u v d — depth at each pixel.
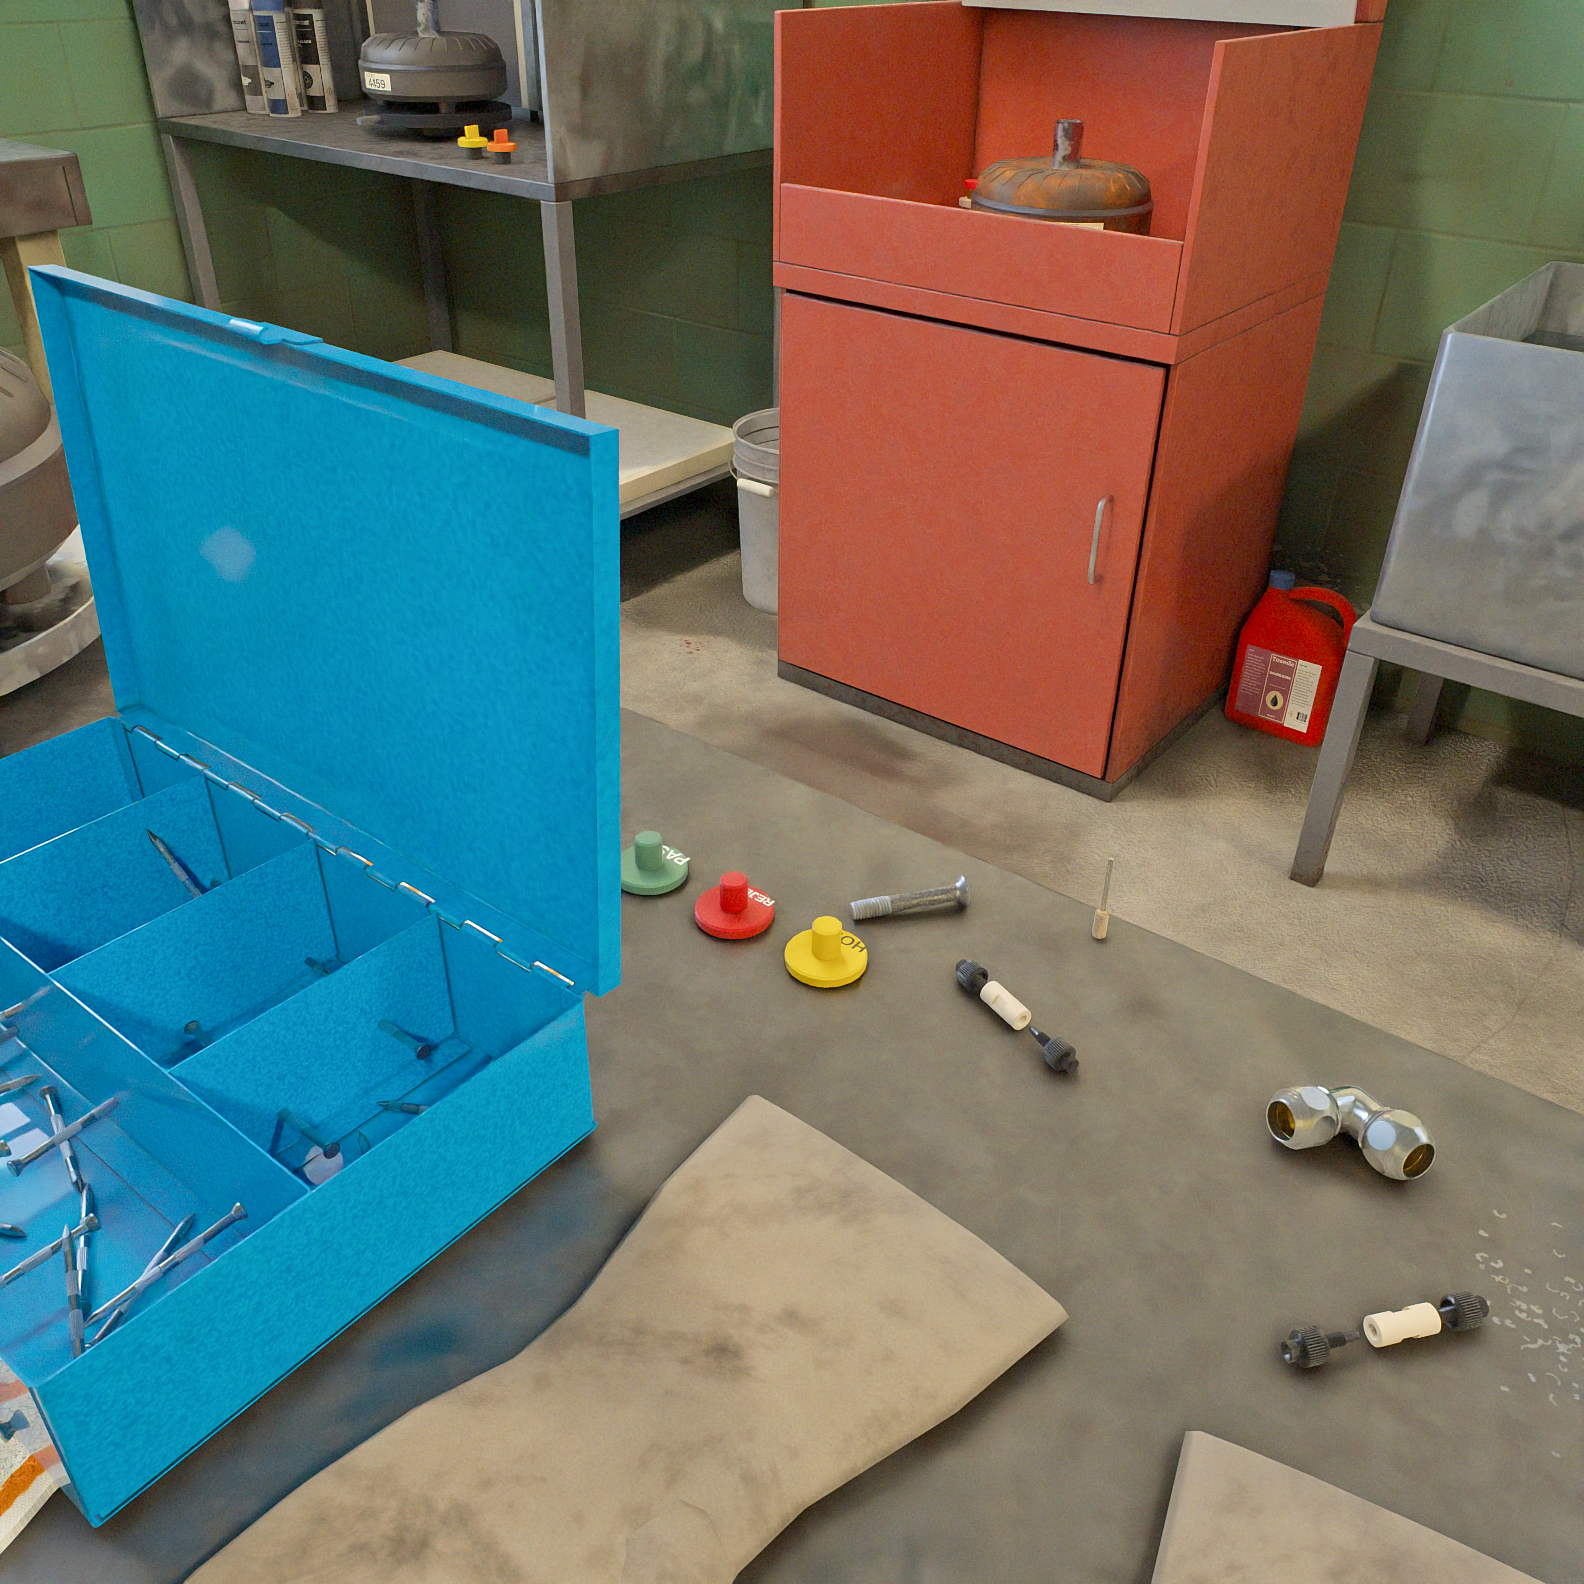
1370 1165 0.542
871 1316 0.462
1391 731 2.576
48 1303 0.472
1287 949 2.026
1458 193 2.222
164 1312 0.400
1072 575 2.189
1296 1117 0.534
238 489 0.564
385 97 2.756
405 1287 0.486
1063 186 2.126
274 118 3.059
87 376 0.608
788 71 2.141
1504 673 1.838
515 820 0.526
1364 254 2.344
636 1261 0.480
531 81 3.034
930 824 2.284
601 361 3.552
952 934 0.660
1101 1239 0.509
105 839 0.609
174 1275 0.482
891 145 2.408
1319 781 2.070
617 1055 0.586
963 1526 0.418
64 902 0.604
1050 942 0.656
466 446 0.466
